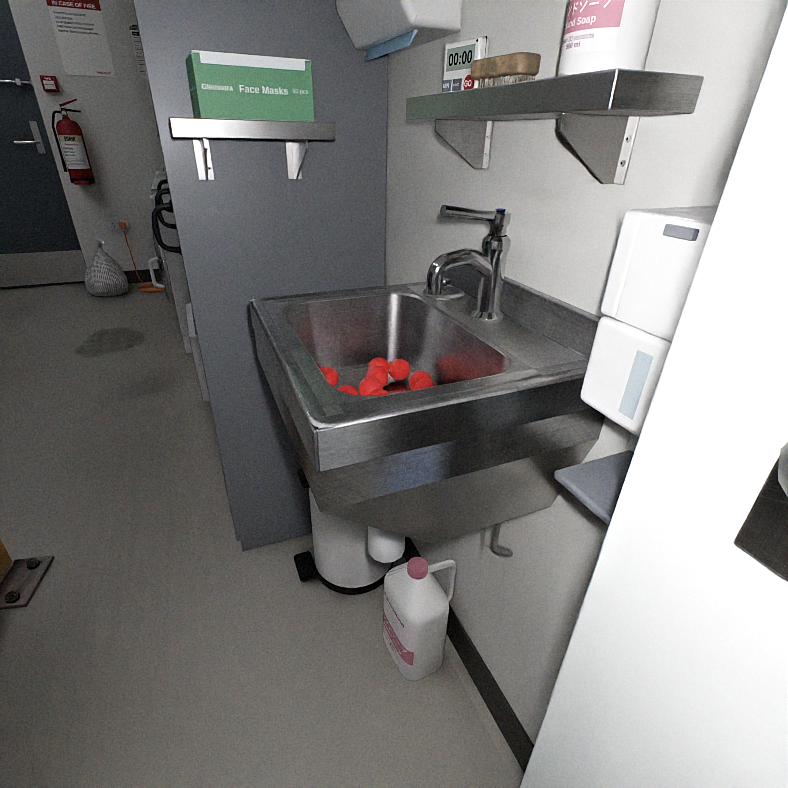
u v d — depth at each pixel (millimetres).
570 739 337
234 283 1010
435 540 622
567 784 351
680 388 210
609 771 304
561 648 729
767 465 183
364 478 460
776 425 178
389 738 951
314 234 1027
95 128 3249
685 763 247
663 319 356
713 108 396
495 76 548
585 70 407
